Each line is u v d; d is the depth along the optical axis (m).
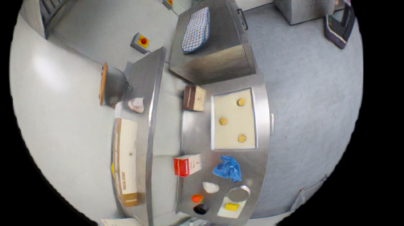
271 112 1.123
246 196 0.272
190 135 0.801
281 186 0.423
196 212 0.324
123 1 0.649
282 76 1.194
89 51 0.428
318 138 0.436
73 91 0.322
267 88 1.291
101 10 0.498
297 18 1.024
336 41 0.451
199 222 0.281
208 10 0.774
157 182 0.492
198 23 0.767
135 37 0.642
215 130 0.701
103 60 0.491
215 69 0.769
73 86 0.327
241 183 0.391
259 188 0.292
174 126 0.807
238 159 0.507
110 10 0.556
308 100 0.796
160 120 0.718
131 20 0.696
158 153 0.610
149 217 0.119
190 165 0.546
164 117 0.755
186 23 0.921
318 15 0.724
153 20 0.889
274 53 1.386
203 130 0.759
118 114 0.487
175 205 0.459
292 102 0.967
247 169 0.433
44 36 0.169
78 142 0.257
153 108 0.366
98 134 0.366
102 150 0.344
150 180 0.243
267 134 0.479
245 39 0.516
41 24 0.111
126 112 0.459
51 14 0.166
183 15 1.028
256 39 1.681
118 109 0.496
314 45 0.889
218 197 0.394
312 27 0.938
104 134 0.392
